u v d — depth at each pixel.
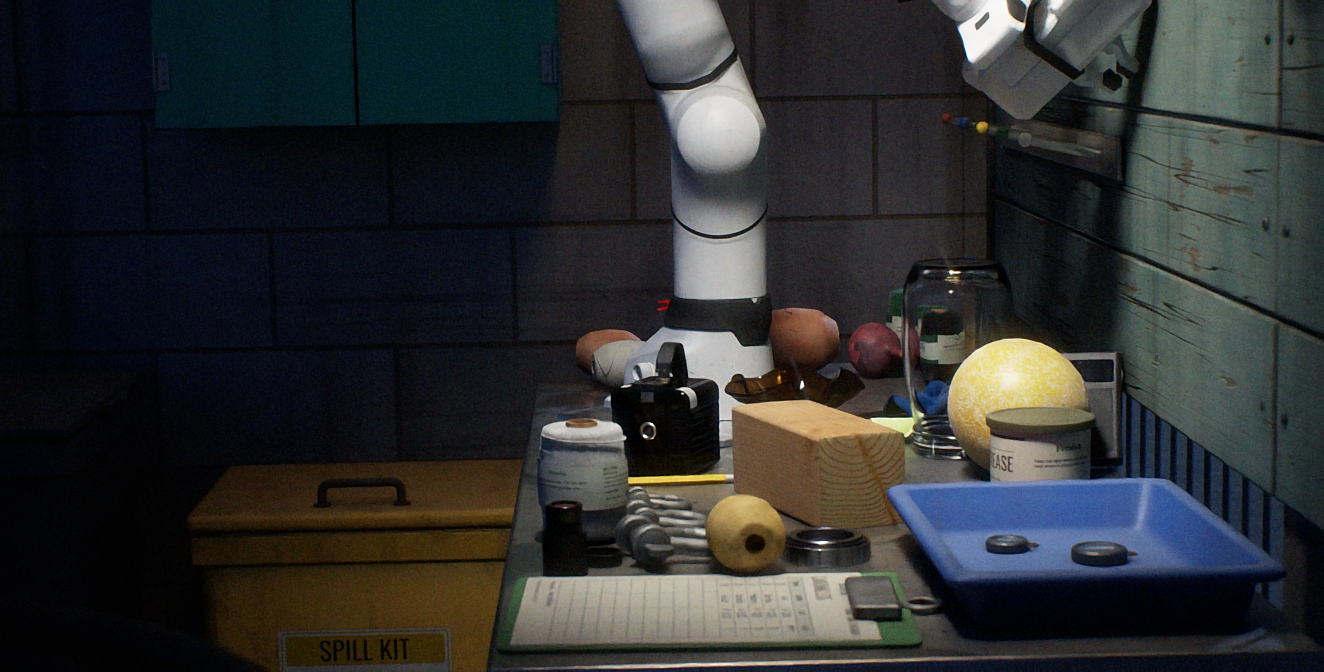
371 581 3.505
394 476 3.748
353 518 3.478
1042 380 2.310
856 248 3.933
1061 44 2.295
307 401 3.950
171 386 3.942
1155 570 1.761
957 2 2.253
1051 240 2.819
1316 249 1.771
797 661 1.713
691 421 2.393
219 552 3.486
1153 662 1.714
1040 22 2.287
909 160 3.915
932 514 2.092
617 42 3.881
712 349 2.701
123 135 3.886
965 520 2.092
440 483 3.683
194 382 3.942
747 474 2.293
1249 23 1.940
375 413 3.955
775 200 3.920
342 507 3.513
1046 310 2.861
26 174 3.891
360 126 3.598
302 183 3.902
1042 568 1.968
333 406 3.952
